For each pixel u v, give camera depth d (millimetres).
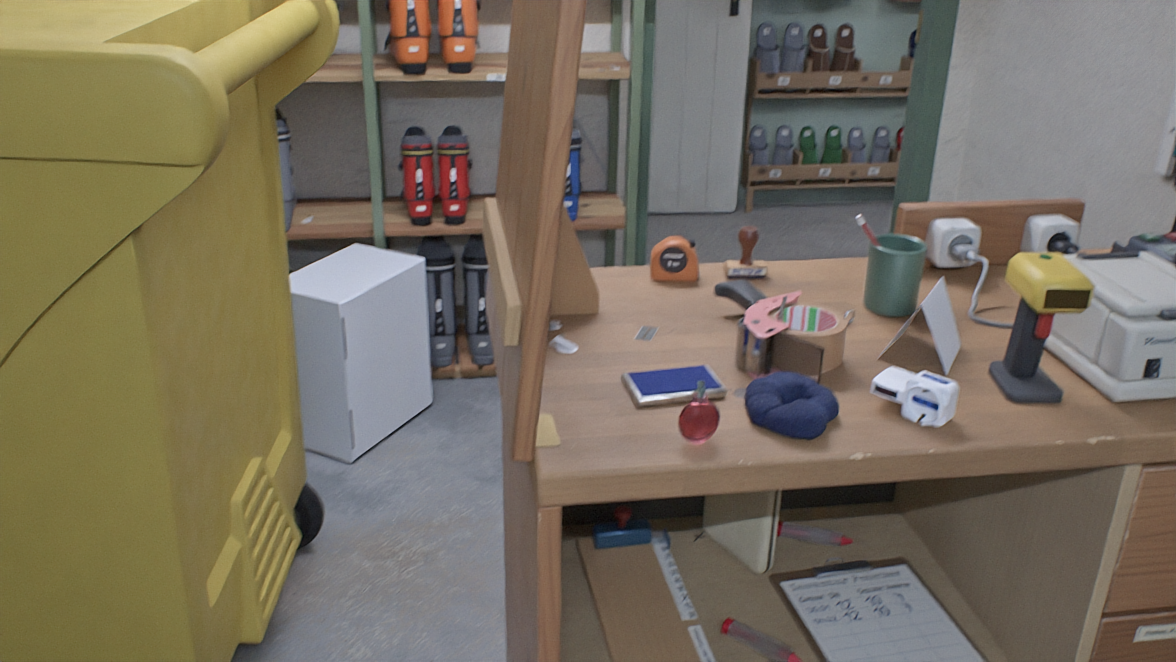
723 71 4636
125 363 1481
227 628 1865
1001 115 3420
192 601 1678
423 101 3317
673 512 1777
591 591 1581
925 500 1717
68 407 1507
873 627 1532
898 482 1815
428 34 2939
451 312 3291
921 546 1720
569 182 3178
